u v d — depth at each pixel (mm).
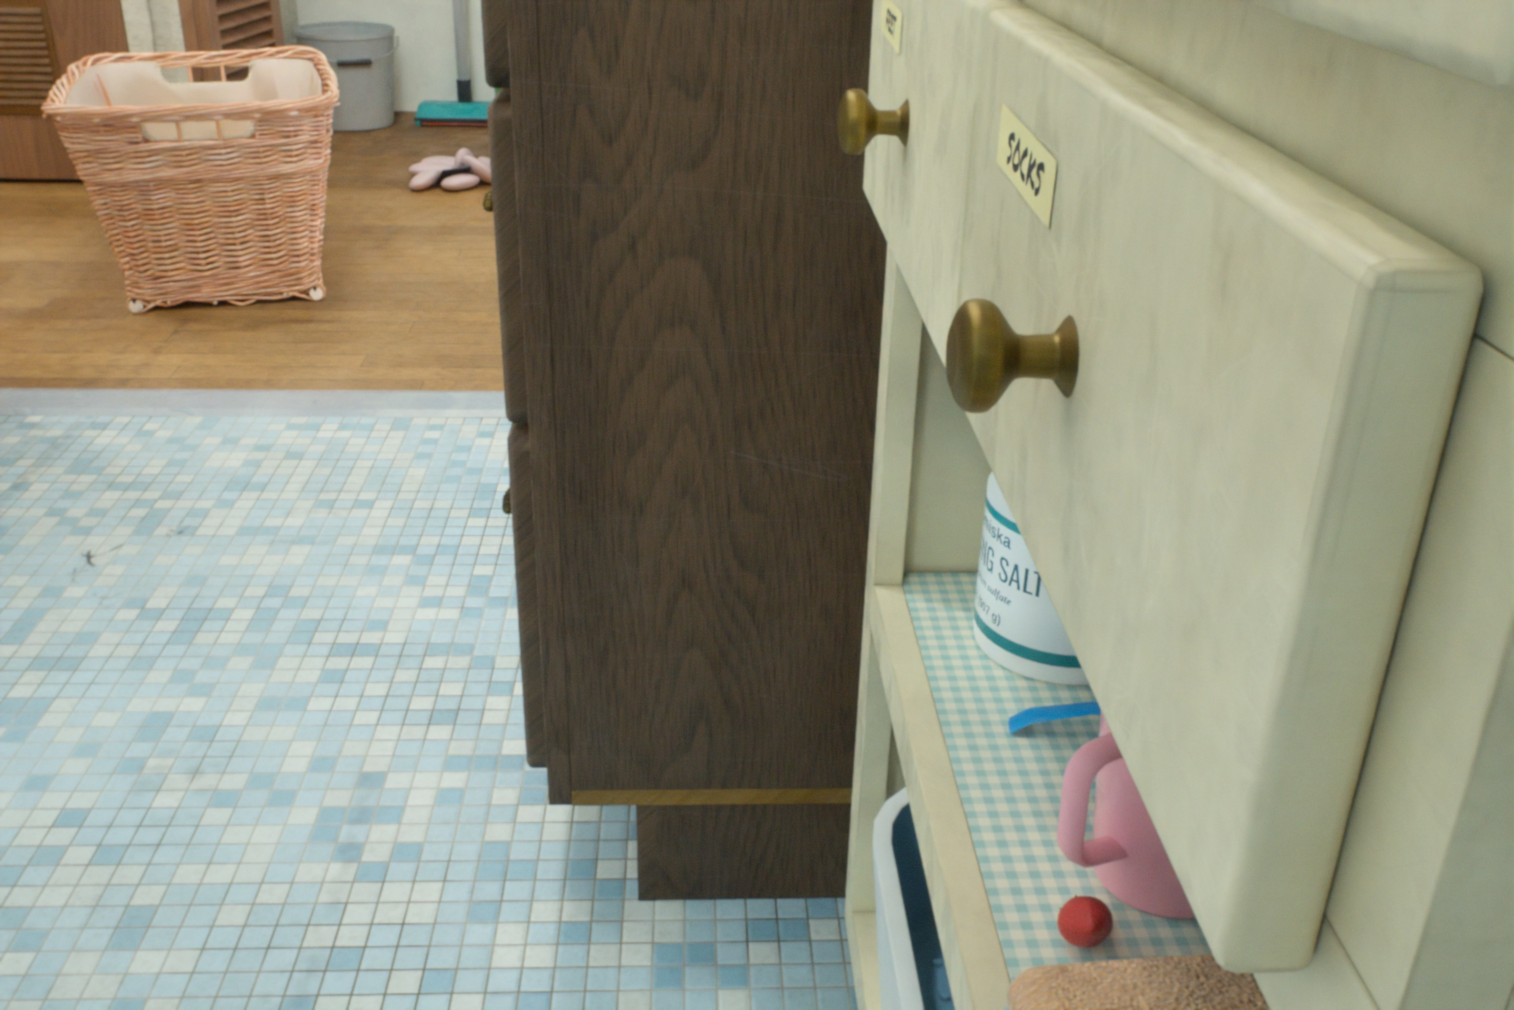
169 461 1937
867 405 990
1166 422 294
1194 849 277
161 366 2261
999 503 798
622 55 879
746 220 929
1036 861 677
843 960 1122
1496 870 225
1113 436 331
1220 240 264
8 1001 1064
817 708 1101
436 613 1589
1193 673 278
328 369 2266
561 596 1047
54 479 1878
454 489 1879
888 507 892
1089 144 351
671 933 1145
